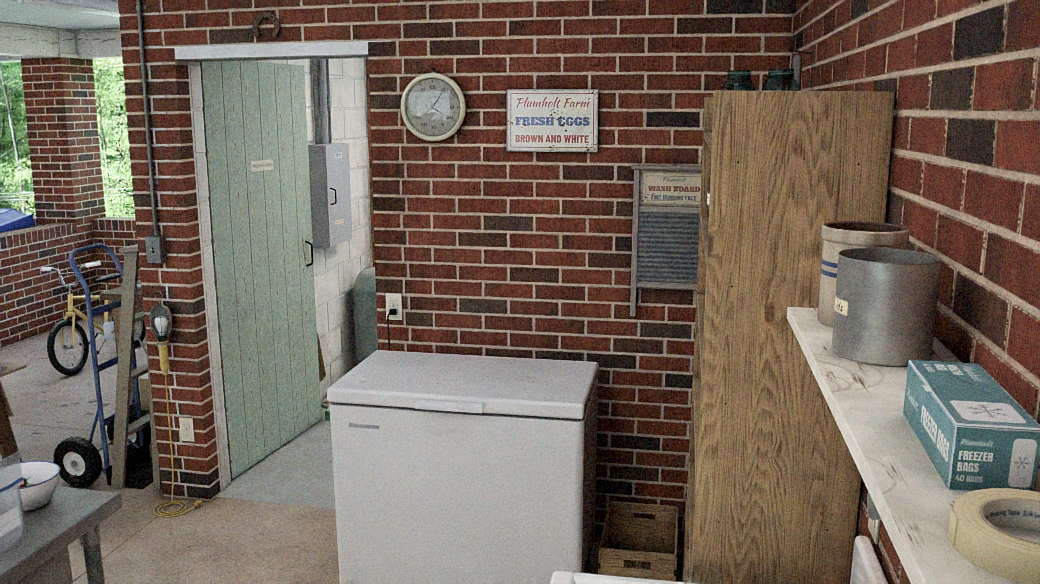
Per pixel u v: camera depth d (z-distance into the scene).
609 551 3.178
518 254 3.515
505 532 3.051
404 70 3.448
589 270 3.472
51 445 4.715
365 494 3.128
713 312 1.682
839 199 1.593
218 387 4.098
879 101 1.544
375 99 3.496
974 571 0.603
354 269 5.935
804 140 1.584
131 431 4.149
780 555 1.759
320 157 5.119
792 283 1.642
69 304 6.016
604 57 3.289
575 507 2.980
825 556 1.741
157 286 3.871
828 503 1.717
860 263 1.096
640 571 3.170
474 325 3.615
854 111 1.556
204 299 3.946
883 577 1.443
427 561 3.137
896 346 1.091
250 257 4.319
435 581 3.148
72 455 4.167
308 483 4.264
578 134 3.349
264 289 4.457
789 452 1.711
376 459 3.090
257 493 4.147
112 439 4.582
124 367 4.050
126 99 3.710
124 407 4.088
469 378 3.175
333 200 5.248
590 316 3.511
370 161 5.984
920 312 1.085
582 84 3.326
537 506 3.006
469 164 3.477
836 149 1.576
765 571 1.772
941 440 0.765
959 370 0.871
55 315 7.249
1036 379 0.897
